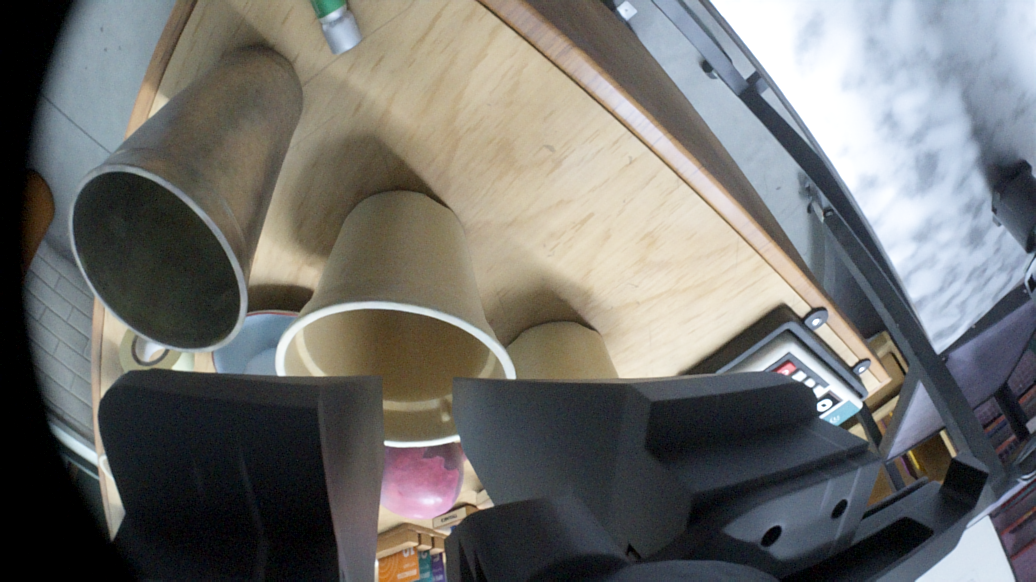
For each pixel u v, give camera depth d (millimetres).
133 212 125
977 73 295
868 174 336
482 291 279
